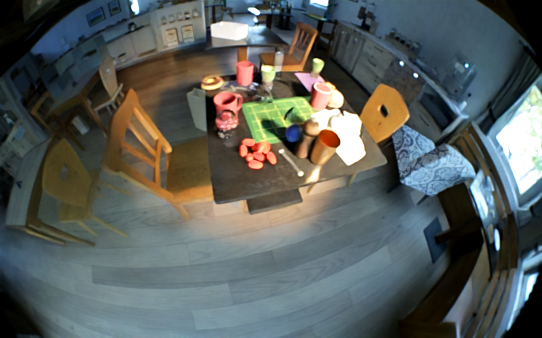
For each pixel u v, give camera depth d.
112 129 0.425
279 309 0.846
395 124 0.766
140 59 2.594
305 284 0.943
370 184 1.380
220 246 1.058
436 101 1.297
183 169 0.841
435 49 1.077
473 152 0.922
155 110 1.745
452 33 0.680
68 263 0.708
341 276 0.965
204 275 0.941
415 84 1.307
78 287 0.628
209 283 0.915
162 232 1.062
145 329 0.636
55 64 1.347
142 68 2.436
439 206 1.260
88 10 2.113
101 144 1.444
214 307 0.828
